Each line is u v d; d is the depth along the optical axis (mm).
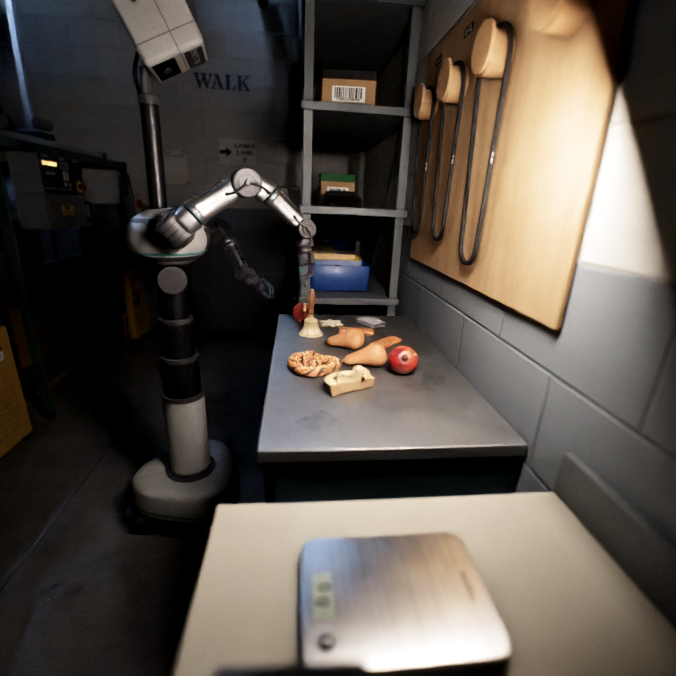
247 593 471
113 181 3491
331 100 1560
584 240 628
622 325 552
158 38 1026
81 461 1982
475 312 1023
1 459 1963
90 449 2080
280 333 1358
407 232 1665
